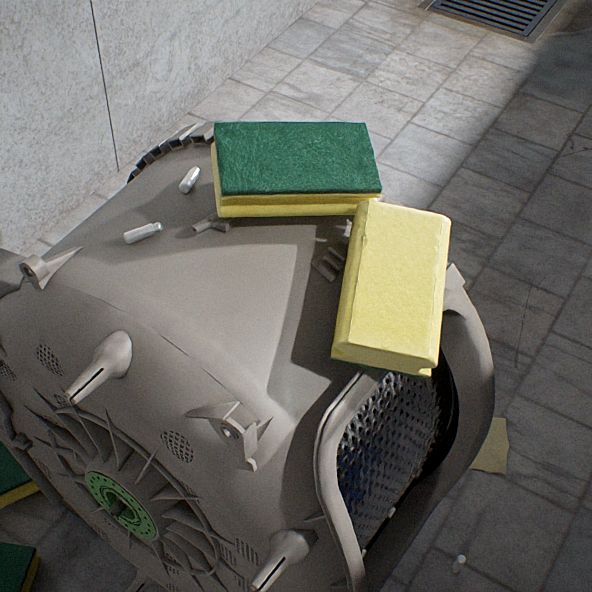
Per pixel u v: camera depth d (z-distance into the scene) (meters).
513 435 1.310
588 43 2.031
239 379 0.757
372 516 0.886
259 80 1.913
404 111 1.846
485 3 2.145
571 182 1.700
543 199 1.666
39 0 1.337
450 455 1.018
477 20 2.093
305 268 0.826
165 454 0.802
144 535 0.936
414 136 1.789
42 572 1.156
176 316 0.772
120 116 1.633
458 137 1.789
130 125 1.672
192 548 0.934
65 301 0.807
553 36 2.050
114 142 1.651
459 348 0.901
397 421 0.881
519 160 1.743
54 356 0.818
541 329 1.450
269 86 1.899
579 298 1.497
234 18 1.837
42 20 1.359
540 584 1.155
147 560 1.039
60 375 0.837
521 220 1.626
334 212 0.830
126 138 1.677
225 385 0.752
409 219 0.810
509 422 1.326
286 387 0.771
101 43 1.502
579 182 1.701
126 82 1.606
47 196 1.544
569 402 1.352
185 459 0.778
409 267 0.783
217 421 0.723
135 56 1.598
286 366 0.778
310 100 1.867
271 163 0.812
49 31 1.382
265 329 0.784
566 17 2.107
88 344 0.784
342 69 1.946
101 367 0.754
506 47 2.016
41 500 1.227
